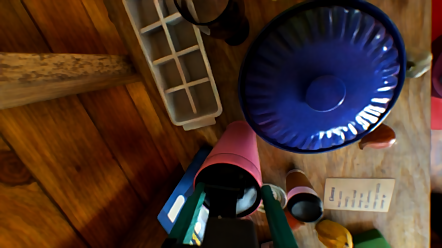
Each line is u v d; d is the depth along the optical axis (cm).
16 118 30.7
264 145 40.8
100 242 38.2
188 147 45.4
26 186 29.7
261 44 26.4
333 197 42.0
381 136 30.8
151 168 58.0
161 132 67.8
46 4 40.2
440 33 38.5
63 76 26.0
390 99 24.6
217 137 42.6
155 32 35.6
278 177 43.2
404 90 31.4
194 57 36.5
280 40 24.3
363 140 32.2
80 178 37.7
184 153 46.3
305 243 49.3
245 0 31.3
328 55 22.2
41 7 39.0
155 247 36.7
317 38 22.3
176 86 36.4
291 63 23.6
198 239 30.1
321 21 22.4
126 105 54.8
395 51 22.6
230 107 39.1
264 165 42.8
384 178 38.0
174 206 27.6
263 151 41.5
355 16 21.9
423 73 30.0
